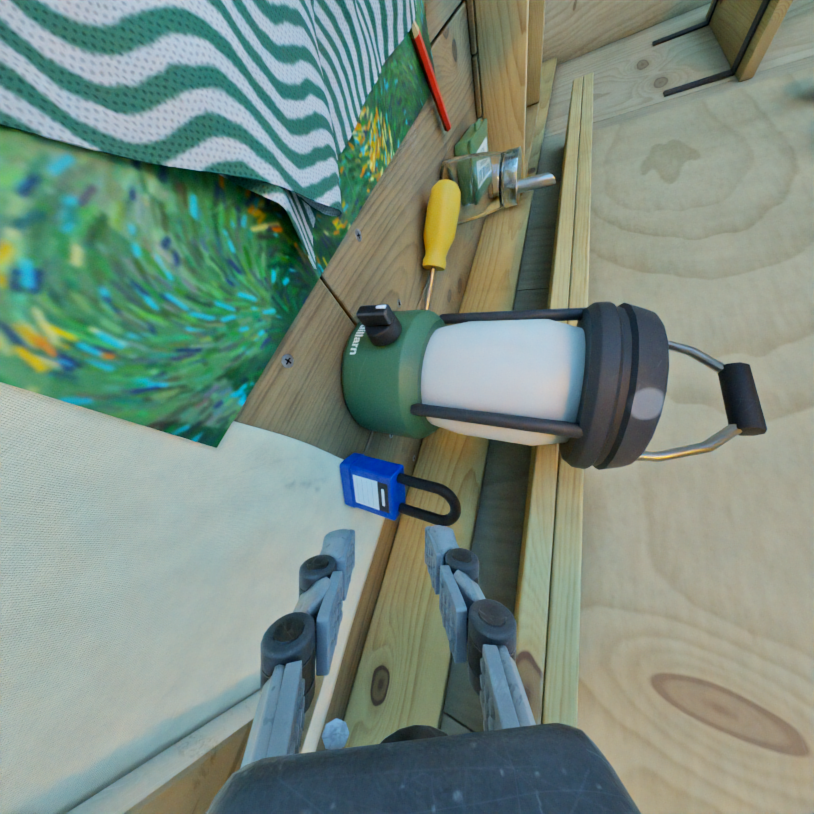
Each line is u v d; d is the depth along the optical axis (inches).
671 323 12.59
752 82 19.36
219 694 5.20
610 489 10.36
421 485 6.86
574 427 5.11
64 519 3.15
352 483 7.72
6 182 2.52
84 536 3.32
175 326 3.81
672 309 12.90
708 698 7.34
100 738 3.67
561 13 30.20
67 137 2.72
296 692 2.08
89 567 3.39
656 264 14.38
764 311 11.44
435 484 6.75
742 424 4.96
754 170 15.05
